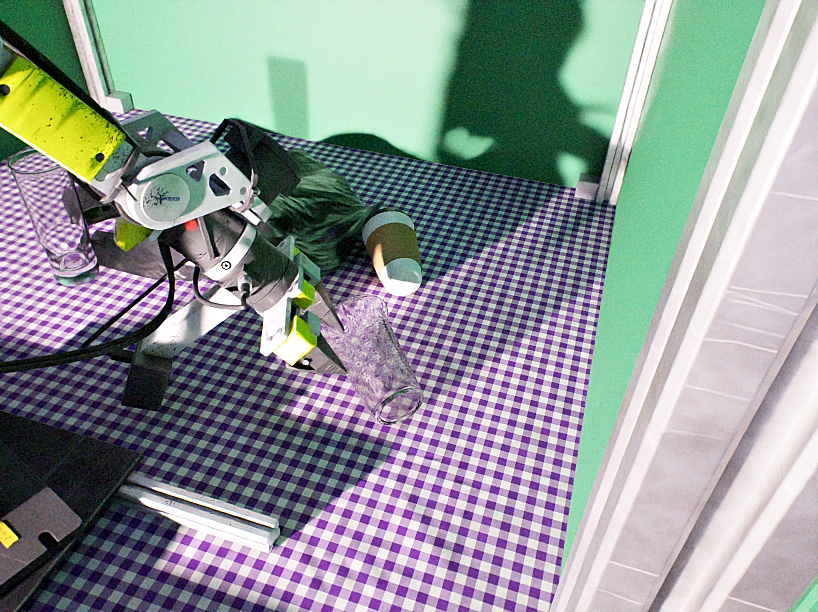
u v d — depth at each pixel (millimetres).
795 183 66
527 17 858
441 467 584
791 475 90
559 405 645
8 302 740
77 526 492
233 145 531
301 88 1022
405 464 585
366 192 951
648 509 101
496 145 978
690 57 440
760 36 80
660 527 102
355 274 799
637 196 604
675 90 487
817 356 84
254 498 554
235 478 569
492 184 980
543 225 897
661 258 349
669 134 456
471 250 846
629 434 118
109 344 517
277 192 555
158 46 1058
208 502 527
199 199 483
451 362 687
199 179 476
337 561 513
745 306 75
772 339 77
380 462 586
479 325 733
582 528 145
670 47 635
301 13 950
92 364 669
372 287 780
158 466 577
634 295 436
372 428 616
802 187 66
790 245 69
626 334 430
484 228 887
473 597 495
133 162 440
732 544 105
